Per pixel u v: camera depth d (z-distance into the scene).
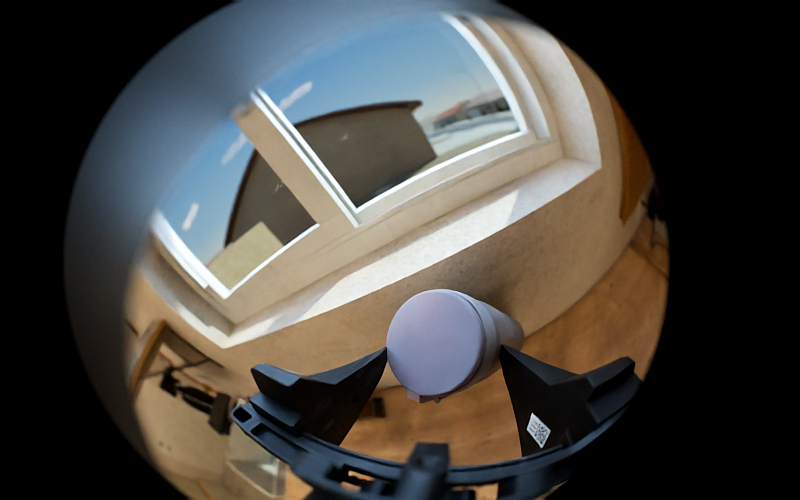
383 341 0.269
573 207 0.124
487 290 0.205
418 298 0.111
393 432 0.318
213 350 0.368
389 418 0.360
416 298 0.112
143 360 0.169
